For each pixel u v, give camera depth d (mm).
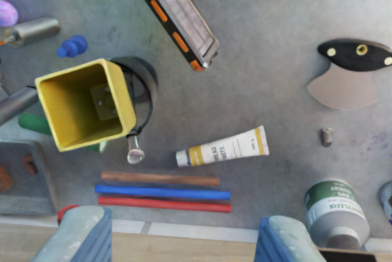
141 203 617
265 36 451
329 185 527
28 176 645
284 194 571
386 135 490
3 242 445
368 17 419
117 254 415
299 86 476
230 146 519
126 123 364
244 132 518
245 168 559
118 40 488
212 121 526
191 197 589
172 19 380
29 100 489
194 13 430
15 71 541
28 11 489
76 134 408
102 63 347
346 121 490
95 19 478
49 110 368
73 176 631
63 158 614
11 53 527
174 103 522
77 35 490
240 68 478
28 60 528
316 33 439
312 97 481
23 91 489
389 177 523
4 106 446
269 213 597
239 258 398
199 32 425
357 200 517
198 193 585
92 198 651
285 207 584
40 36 450
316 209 500
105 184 628
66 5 475
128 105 392
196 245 420
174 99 519
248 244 416
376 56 420
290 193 568
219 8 443
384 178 525
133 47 489
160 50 484
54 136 369
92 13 475
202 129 536
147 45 484
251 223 615
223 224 628
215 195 579
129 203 621
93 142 365
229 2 438
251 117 512
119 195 635
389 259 384
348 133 499
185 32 392
